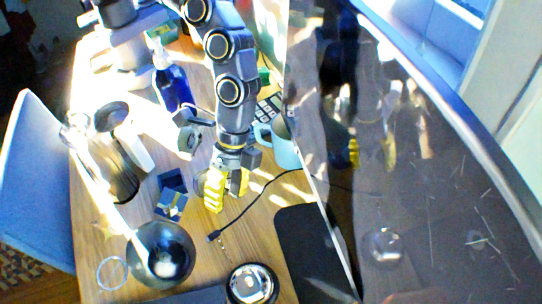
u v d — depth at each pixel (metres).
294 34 0.403
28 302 1.096
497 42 0.232
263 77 0.758
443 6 0.384
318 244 0.512
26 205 0.489
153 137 0.698
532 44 0.196
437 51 0.426
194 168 0.638
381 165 0.256
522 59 0.212
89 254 0.522
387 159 0.245
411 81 0.194
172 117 0.444
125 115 0.694
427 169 0.195
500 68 0.240
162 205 0.543
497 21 0.222
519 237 0.123
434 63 0.407
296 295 0.464
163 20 0.748
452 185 0.173
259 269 0.466
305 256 0.500
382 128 0.244
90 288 0.480
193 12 0.338
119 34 0.680
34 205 0.513
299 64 0.411
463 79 0.289
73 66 2.060
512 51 0.219
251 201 0.584
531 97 0.213
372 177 0.276
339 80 0.303
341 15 0.266
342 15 0.264
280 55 0.821
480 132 0.152
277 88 0.777
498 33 0.227
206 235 0.545
